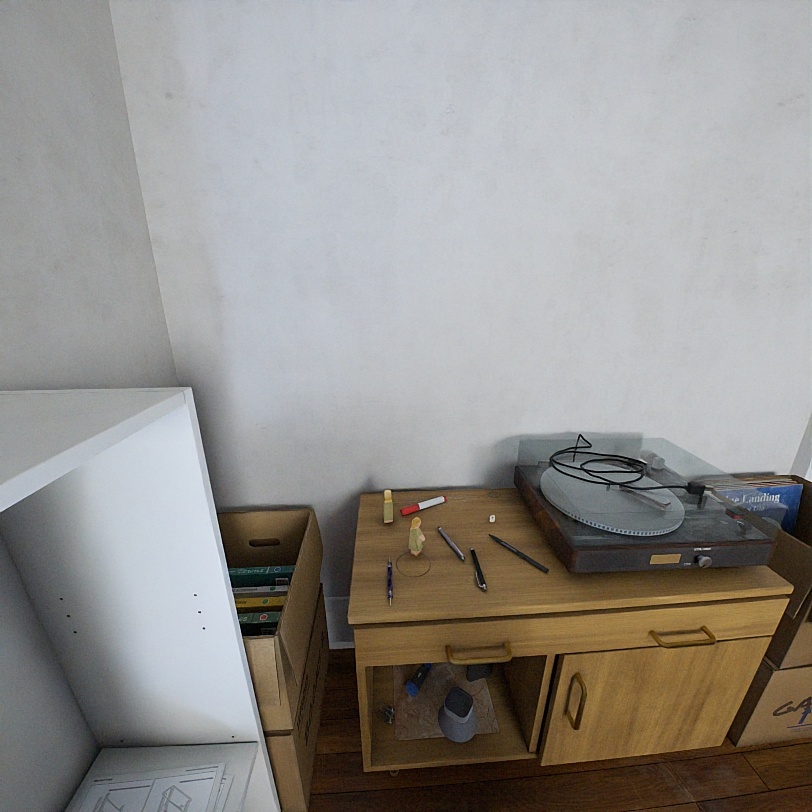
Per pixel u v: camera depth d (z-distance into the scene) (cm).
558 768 89.2
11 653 45.9
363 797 84.2
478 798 83.9
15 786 45.1
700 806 81.1
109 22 68.4
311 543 92.8
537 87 77.2
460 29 73.2
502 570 73.0
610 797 83.4
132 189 75.9
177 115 74.9
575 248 88.3
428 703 91.1
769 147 83.4
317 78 74.4
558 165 82.3
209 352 90.9
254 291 87.0
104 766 56.6
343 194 81.6
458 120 78.4
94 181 65.4
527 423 102.4
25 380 52.1
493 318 92.5
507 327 93.5
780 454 111.2
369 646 64.1
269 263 85.2
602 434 105.0
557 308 92.7
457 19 72.6
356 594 67.3
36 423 30.8
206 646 53.3
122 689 55.2
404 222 84.2
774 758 89.3
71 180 60.3
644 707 74.9
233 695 56.9
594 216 86.2
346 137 78.1
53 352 56.9
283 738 71.6
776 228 89.5
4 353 49.1
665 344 97.5
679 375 100.6
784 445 110.3
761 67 78.1
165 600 50.1
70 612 49.9
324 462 102.4
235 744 60.1
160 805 52.0
